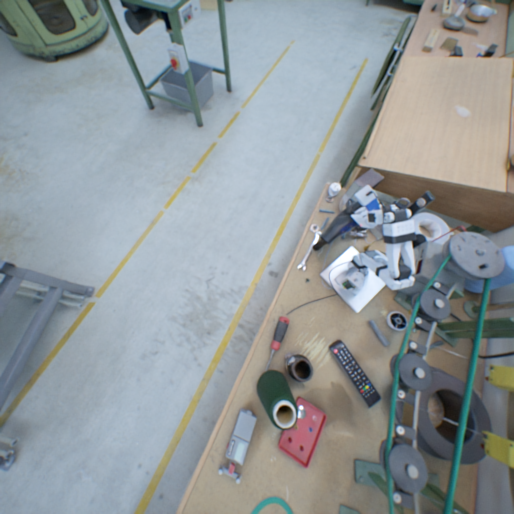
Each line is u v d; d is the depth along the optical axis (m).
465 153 0.750
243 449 0.539
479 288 0.660
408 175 0.757
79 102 2.480
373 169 0.769
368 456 0.552
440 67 0.987
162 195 1.956
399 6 3.261
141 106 2.439
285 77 2.614
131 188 1.991
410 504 0.360
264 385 0.542
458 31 1.366
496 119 0.794
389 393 0.605
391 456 0.372
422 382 0.414
